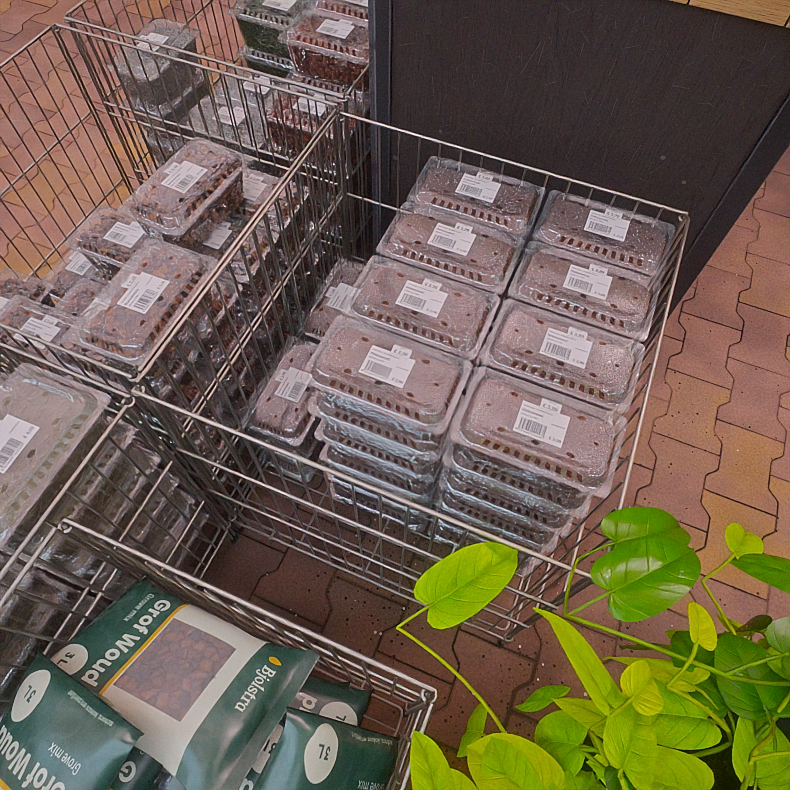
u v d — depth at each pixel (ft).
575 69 2.900
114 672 2.243
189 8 7.466
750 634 2.313
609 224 2.973
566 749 1.699
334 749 1.966
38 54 6.915
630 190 3.321
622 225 2.971
